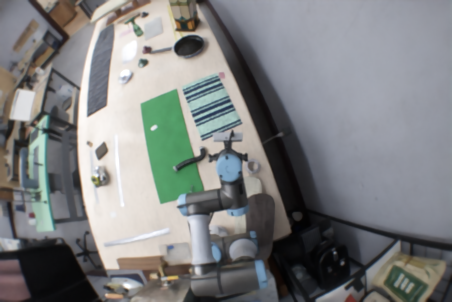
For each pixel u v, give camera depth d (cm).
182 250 70.3
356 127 53.4
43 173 98.0
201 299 53.1
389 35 23.0
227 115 82.1
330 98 64.3
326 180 89.6
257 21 98.9
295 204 153.2
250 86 181.9
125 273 68.4
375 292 23.3
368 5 23.4
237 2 112.5
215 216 73.1
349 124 57.2
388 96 33.1
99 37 108.5
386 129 37.9
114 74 95.2
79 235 156.8
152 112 85.5
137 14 105.9
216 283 29.1
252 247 48.1
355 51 39.0
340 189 75.9
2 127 105.7
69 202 125.4
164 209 75.0
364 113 46.6
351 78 46.8
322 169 91.6
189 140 80.8
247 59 160.5
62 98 167.2
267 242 64.2
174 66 91.4
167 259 69.5
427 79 17.0
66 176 132.9
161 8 108.9
